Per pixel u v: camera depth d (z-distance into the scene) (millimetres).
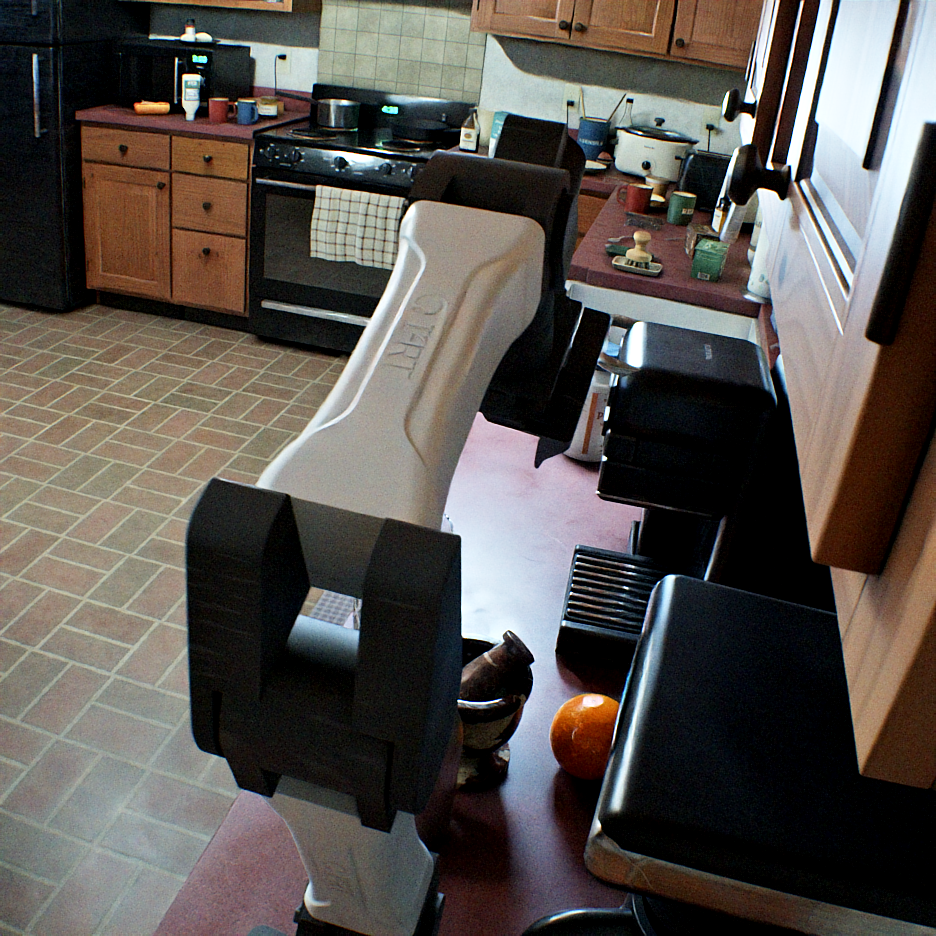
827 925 337
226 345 4014
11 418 3212
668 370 836
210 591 315
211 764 1956
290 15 4014
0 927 1525
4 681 2078
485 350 395
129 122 3741
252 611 314
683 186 3147
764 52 938
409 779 327
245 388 3648
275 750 338
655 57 3460
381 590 298
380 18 3926
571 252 488
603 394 1325
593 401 1331
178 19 4132
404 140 3831
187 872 1703
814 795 369
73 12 3597
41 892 1607
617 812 355
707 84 3745
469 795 796
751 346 923
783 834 349
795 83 826
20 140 3747
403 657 306
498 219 420
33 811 1768
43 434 3137
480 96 3990
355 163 3607
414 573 296
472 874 722
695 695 419
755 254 2271
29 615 2298
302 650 345
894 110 264
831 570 302
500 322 409
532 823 775
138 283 4092
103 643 2248
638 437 855
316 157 3633
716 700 417
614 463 866
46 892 1609
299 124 3954
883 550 239
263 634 320
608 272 2313
